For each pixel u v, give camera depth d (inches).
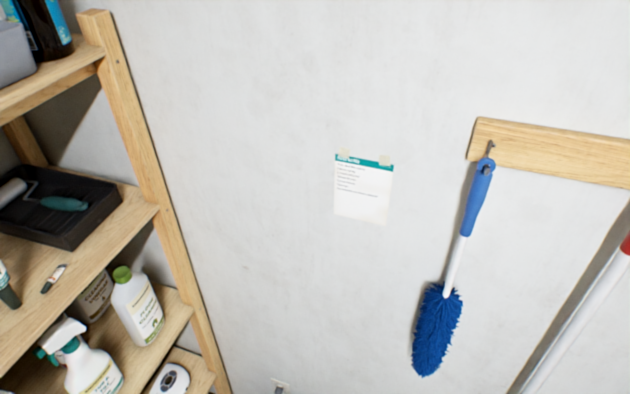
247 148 30.99
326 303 40.13
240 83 27.53
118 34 28.53
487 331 34.41
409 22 21.42
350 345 43.42
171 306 46.10
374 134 26.37
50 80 23.89
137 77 30.40
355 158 27.95
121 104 29.72
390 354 41.80
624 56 19.07
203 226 39.30
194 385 54.79
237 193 34.60
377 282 35.45
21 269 30.58
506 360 35.91
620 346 30.28
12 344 25.92
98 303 44.22
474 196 23.49
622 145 20.81
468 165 25.40
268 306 44.32
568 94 20.91
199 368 56.57
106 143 36.56
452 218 28.37
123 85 29.24
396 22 21.64
